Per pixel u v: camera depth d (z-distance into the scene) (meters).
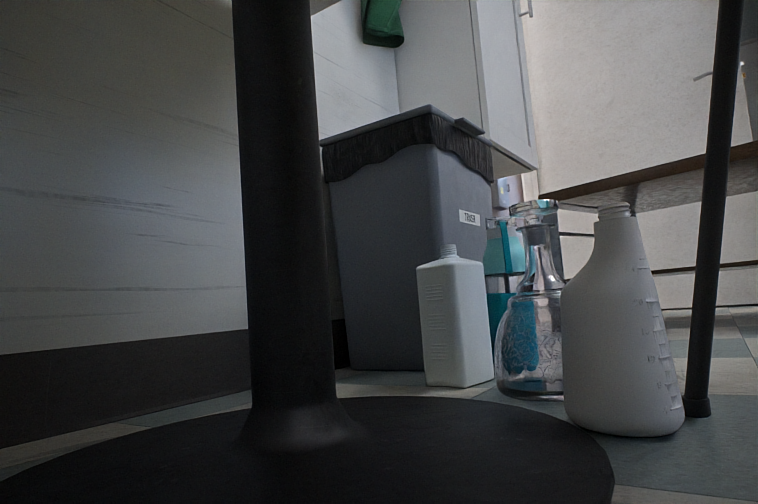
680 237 2.260
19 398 0.572
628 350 0.402
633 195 1.555
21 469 0.455
